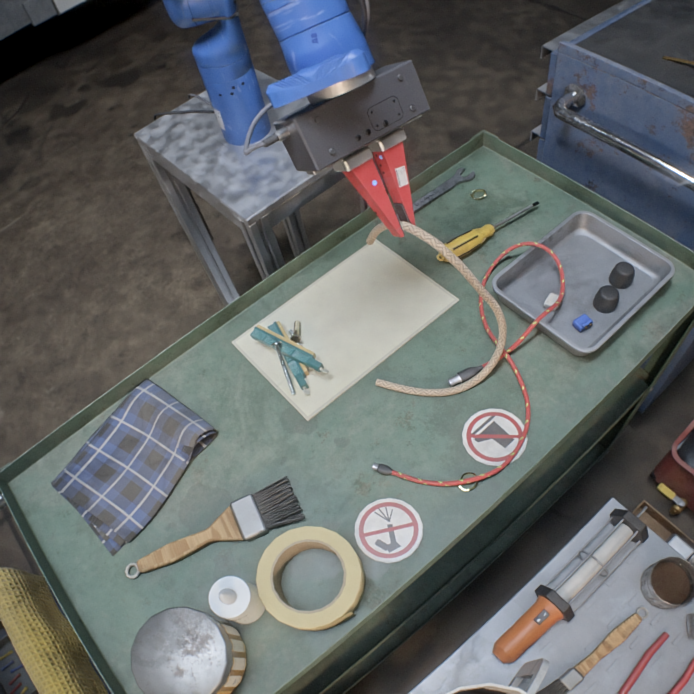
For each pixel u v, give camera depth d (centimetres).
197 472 71.4
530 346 74.9
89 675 64.3
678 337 89.6
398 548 63.3
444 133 223.3
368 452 70.0
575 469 129.9
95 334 191.3
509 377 73.0
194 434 71.2
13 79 304.5
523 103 228.3
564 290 78.5
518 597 85.6
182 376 79.3
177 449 72.0
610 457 147.0
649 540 87.1
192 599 62.9
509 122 222.6
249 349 80.0
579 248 82.0
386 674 126.4
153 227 215.7
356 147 53.0
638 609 81.2
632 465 145.0
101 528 68.2
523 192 89.8
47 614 67.5
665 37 88.4
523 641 77.8
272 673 57.7
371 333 78.9
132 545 67.2
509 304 76.9
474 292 80.6
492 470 65.9
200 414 75.8
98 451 74.0
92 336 191.0
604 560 82.9
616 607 82.6
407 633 115.8
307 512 67.0
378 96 52.6
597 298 74.8
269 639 59.7
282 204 98.9
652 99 81.5
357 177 55.4
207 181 101.9
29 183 244.1
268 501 66.8
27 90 293.4
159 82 273.5
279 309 83.1
